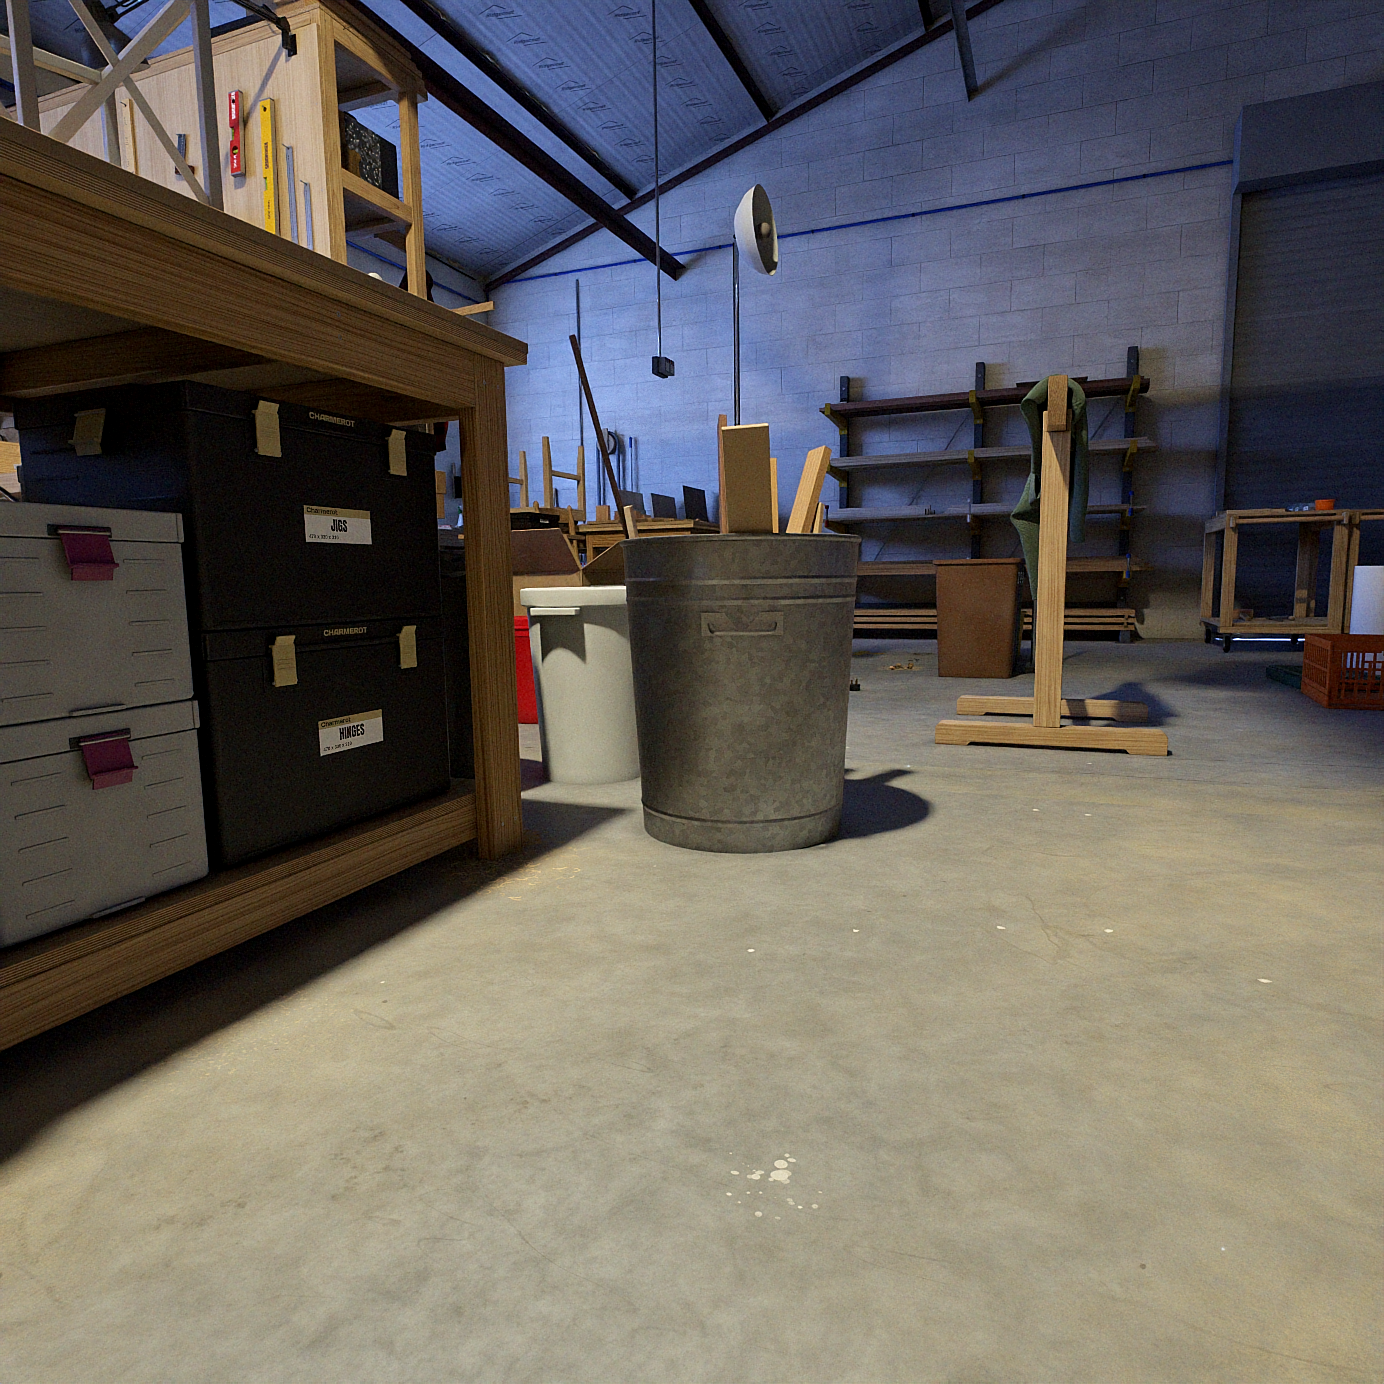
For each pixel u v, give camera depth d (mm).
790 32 6394
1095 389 6239
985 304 6837
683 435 7898
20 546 902
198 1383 550
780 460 7592
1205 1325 581
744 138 7345
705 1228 674
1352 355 5983
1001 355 6837
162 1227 684
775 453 7601
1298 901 1321
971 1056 910
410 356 1326
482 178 6977
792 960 1144
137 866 1029
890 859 1546
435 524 1506
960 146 6771
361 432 1341
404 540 1436
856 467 7058
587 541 5065
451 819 1513
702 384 7775
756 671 1534
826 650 1582
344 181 3406
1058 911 1296
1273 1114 805
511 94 6101
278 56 3335
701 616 1521
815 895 1377
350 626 1333
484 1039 958
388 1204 706
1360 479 6031
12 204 822
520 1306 605
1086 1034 949
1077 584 6826
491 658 1540
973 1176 728
